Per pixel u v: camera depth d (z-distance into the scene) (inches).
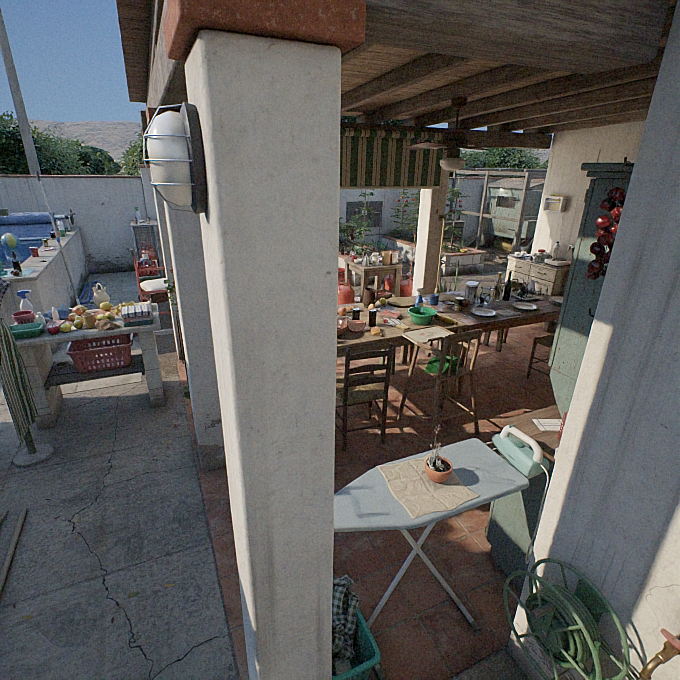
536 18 34.66
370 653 68.92
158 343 201.52
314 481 41.77
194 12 23.84
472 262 340.09
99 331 130.67
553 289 218.46
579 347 65.89
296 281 33.36
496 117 186.29
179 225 93.40
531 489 79.30
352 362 185.53
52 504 106.22
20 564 90.33
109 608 81.74
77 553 93.08
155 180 30.44
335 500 63.23
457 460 72.31
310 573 46.36
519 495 82.40
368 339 133.26
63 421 140.05
